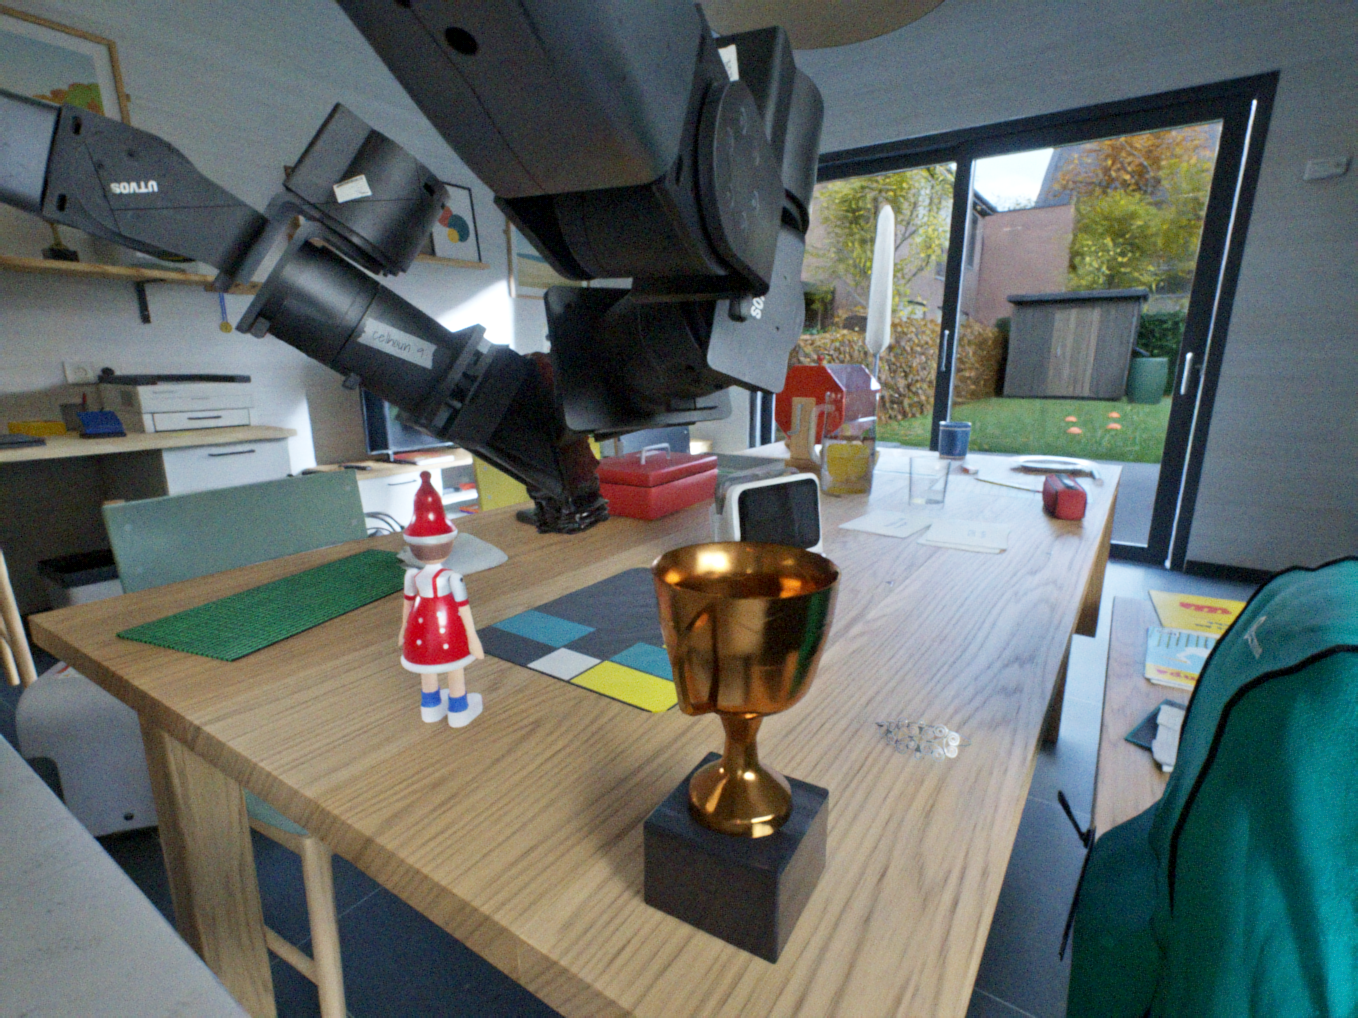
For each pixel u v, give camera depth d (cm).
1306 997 37.8
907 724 49.6
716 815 33.8
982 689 59.1
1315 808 36.5
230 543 113.1
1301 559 307.9
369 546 102.4
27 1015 30.1
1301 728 36.8
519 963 34.6
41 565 242.2
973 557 97.4
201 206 35.6
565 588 84.2
